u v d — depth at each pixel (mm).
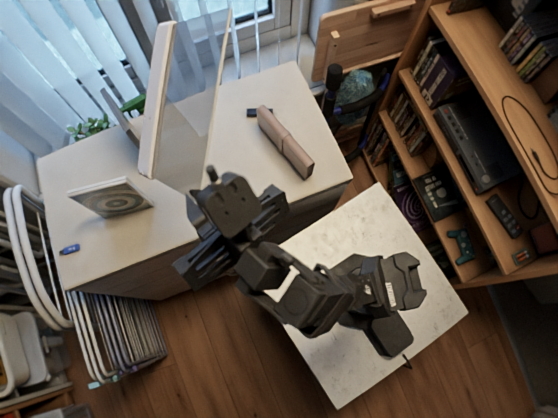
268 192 446
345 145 1961
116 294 1164
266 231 457
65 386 1584
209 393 1650
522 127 848
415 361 1677
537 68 819
